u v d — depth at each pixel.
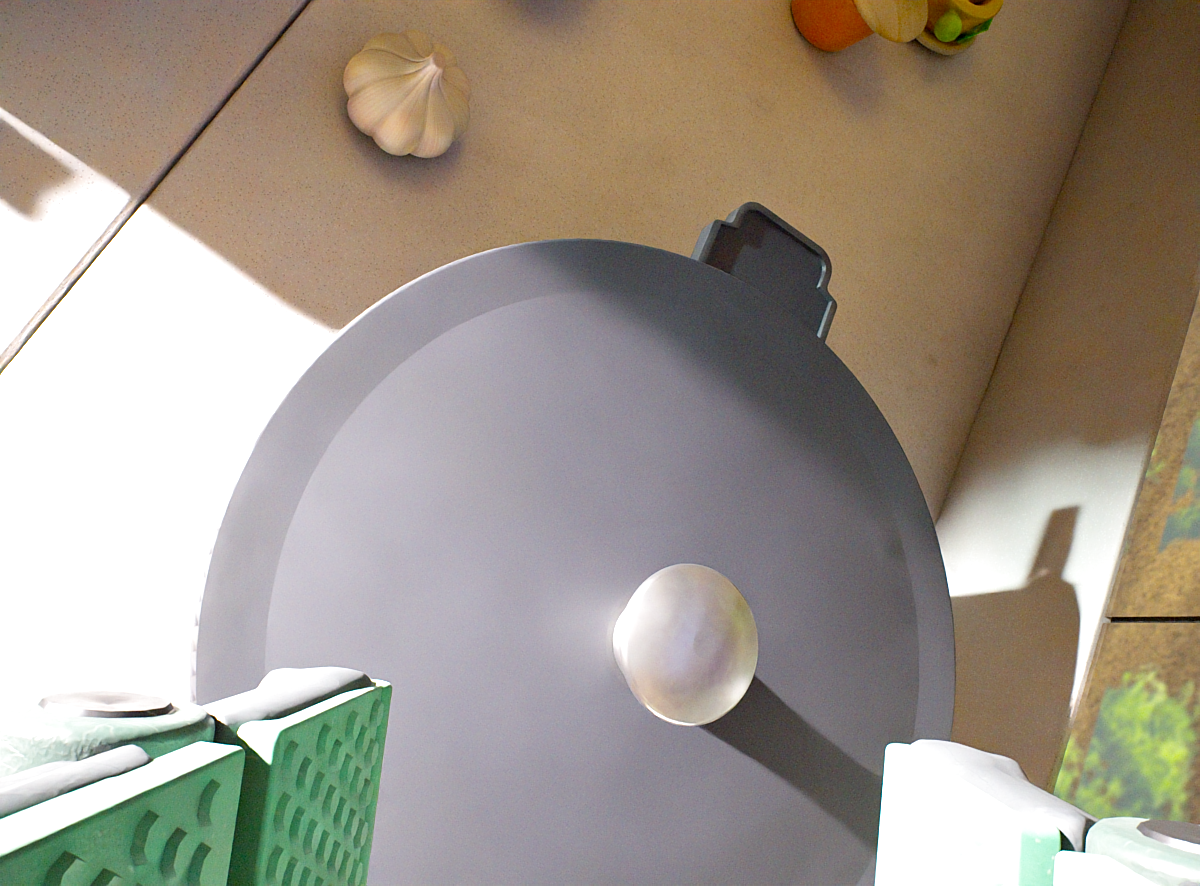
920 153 0.588
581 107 0.489
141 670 0.366
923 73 0.600
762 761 0.314
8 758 0.067
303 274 0.415
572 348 0.310
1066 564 0.450
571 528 0.297
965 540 0.517
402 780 0.266
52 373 0.368
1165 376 0.466
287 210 0.416
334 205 0.426
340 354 0.280
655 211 0.498
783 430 0.341
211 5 0.416
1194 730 0.359
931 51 0.606
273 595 0.262
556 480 0.298
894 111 0.584
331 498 0.272
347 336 0.281
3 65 0.377
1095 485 0.463
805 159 0.547
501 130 0.467
